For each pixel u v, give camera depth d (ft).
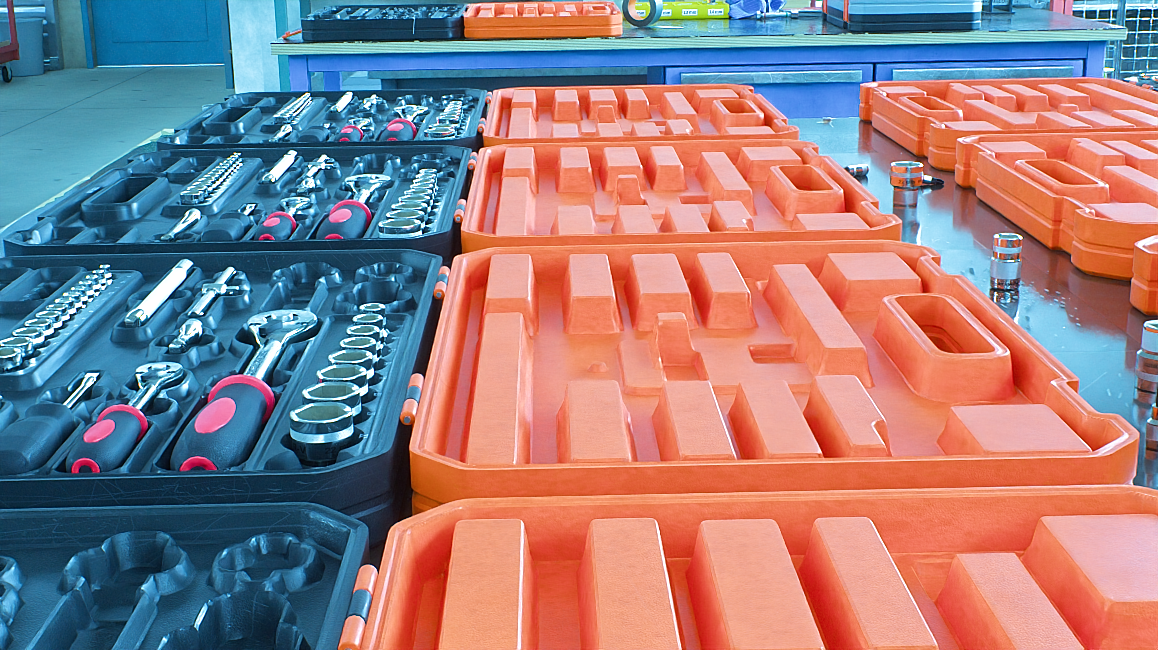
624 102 6.343
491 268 3.362
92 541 2.043
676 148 5.038
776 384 2.584
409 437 2.564
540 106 6.524
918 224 4.430
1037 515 2.065
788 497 2.070
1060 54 10.622
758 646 1.662
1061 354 3.173
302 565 1.912
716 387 2.744
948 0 10.438
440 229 3.791
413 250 3.539
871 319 3.204
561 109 6.106
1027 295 3.638
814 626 1.707
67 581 1.898
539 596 1.958
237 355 2.878
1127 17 20.800
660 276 3.281
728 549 1.909
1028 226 4.251
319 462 2.359
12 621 1.830
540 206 4.426
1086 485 2.086
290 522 2.046
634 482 2.184
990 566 1.858
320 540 2.021
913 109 5.796
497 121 5.847
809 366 2.838
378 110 6.188
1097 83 6.524
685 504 2.055
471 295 3.436
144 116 25.017
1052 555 1.952
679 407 2.473
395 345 2.880
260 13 20.525
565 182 4.619
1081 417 2.376
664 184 4.638
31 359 2.804
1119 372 3.050
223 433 2.314
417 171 4.806
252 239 3.801
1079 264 3.843
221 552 1.953
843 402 2.452
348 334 2.815
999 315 2.939
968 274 3.845
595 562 1.878
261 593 1.843
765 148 4.967
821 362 2.769
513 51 10.531
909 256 3.508
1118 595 1.793
